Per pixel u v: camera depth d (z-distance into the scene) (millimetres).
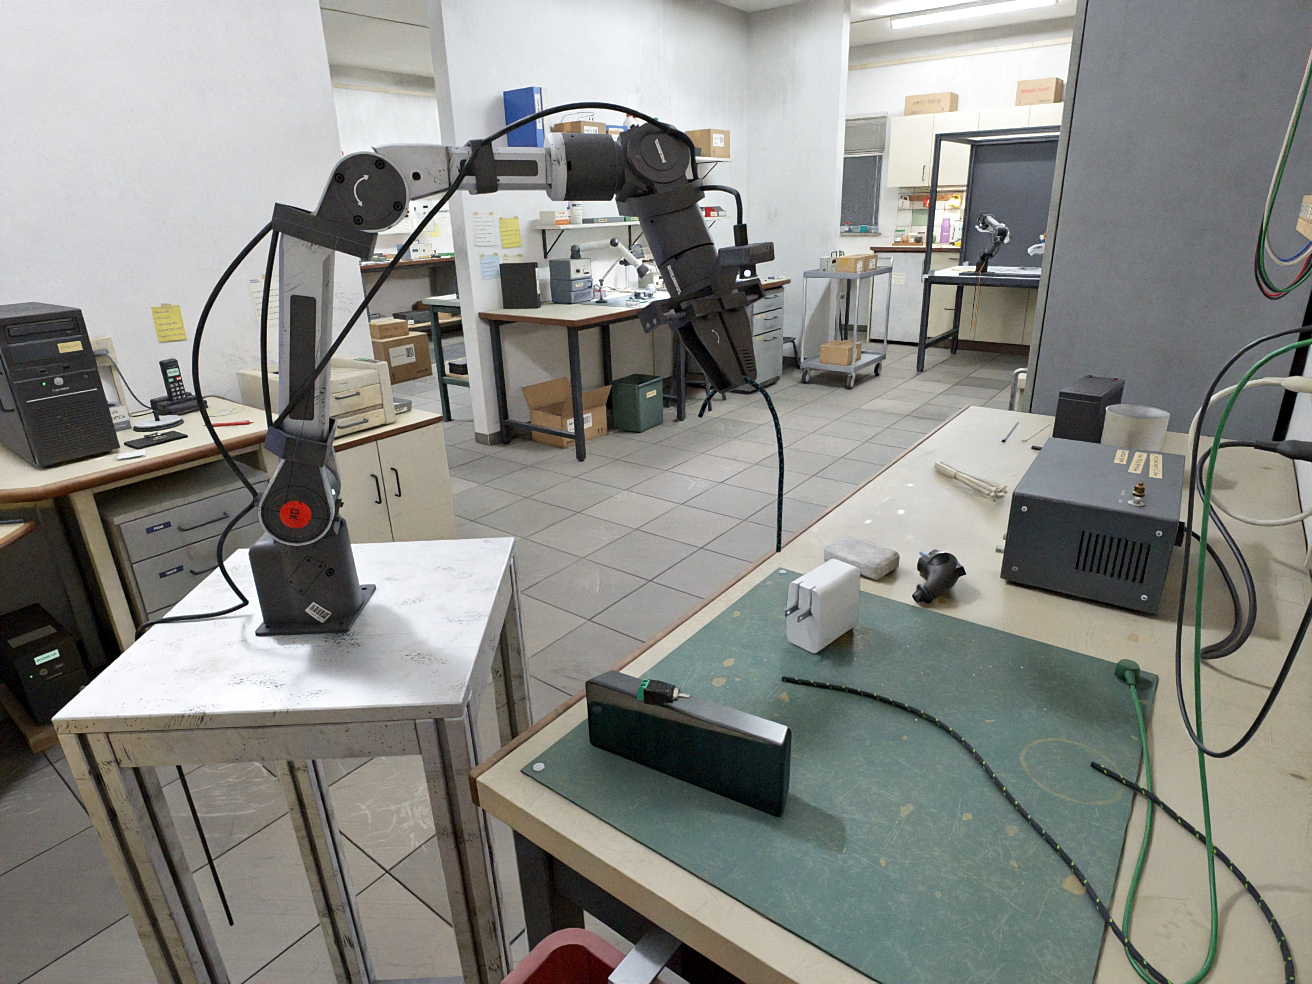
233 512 2065
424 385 5998
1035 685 641
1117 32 1309
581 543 3075
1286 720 588
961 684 646
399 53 6640
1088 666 664
